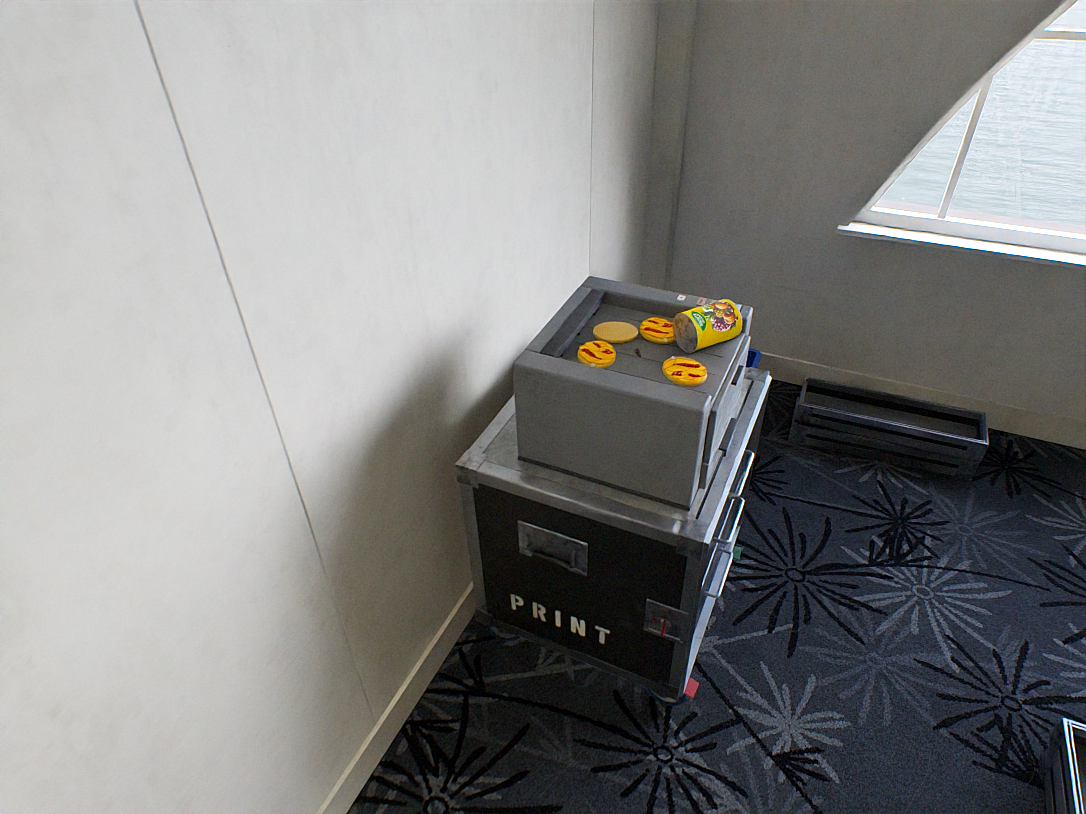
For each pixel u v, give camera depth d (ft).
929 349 7.809
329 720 4.542
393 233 3.881
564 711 5.521
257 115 2.873
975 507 7.071
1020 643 5.893
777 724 5.403
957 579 6.402
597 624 5.008
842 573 6.481
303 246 3.285
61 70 2.179
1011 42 6.040
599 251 6.979
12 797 2.644
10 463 2.330
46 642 2.607
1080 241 6.900
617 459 4.256
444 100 4.008
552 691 5.652
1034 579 6.385
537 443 4.475
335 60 3.184
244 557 3.445
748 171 7.544
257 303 3.117
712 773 5.134
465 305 4.807
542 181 5.419
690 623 4.557
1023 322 7.249
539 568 4.921
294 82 3.003
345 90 3.285
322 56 3.109
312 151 3.191
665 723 5.428
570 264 6.365
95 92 2.284
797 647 5.906
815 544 6.751
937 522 6.930
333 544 4.095
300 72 3.020
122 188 2.440
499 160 4.741
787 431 8.032
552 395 4.184
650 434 4.032
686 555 4.197
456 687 5.700
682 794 5.027
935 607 6.179
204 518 3.148
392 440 4.392
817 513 7.057
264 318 3.176
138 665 3.021
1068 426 7.613
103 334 2.507
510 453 4.715
